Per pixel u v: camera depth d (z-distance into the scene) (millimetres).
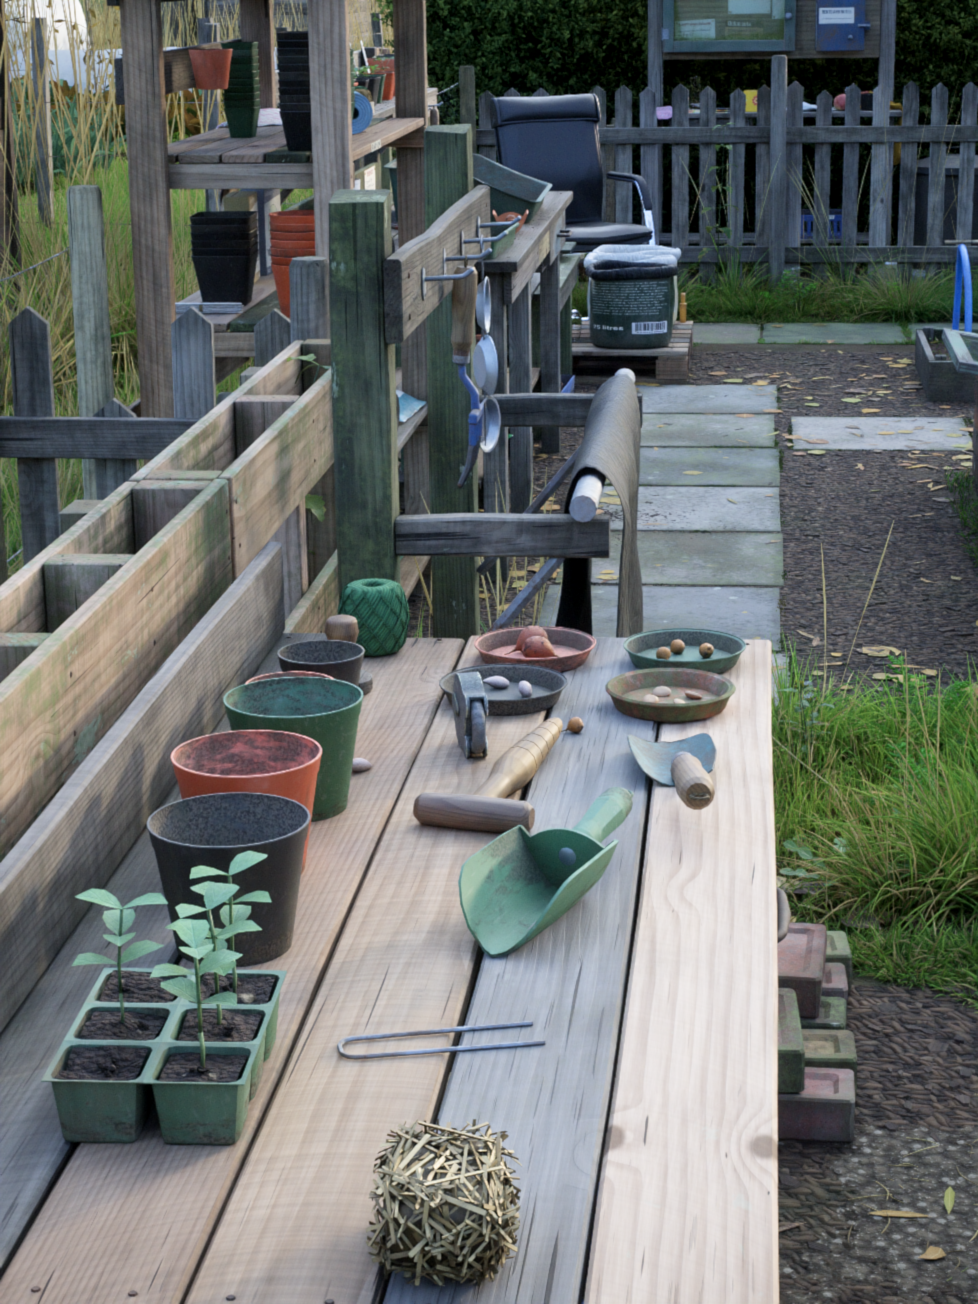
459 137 3742
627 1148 1659
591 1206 1587
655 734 2547
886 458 7921
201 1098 1655
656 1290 1479
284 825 2022
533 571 6533
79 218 4856
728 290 11288
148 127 4900
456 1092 1742
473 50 12923
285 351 3931
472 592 3935
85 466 5001
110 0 4820
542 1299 1471
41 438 4263
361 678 2690
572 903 2032
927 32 12641
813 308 10942
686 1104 1725
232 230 5209
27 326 4236
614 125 12090
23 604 2499
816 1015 3613
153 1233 1554
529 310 6944
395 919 2062
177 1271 1509
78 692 2304
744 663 2791
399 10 5919
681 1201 1584
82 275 4887
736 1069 1778
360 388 2974
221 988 1811
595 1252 1523
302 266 4068
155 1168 1639
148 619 2567
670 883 2127
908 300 11056
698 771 2218
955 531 6913
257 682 2351
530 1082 1755
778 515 7128
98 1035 1728
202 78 5098
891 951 3972
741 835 2240
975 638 5836
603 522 3007
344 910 2084
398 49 5944
